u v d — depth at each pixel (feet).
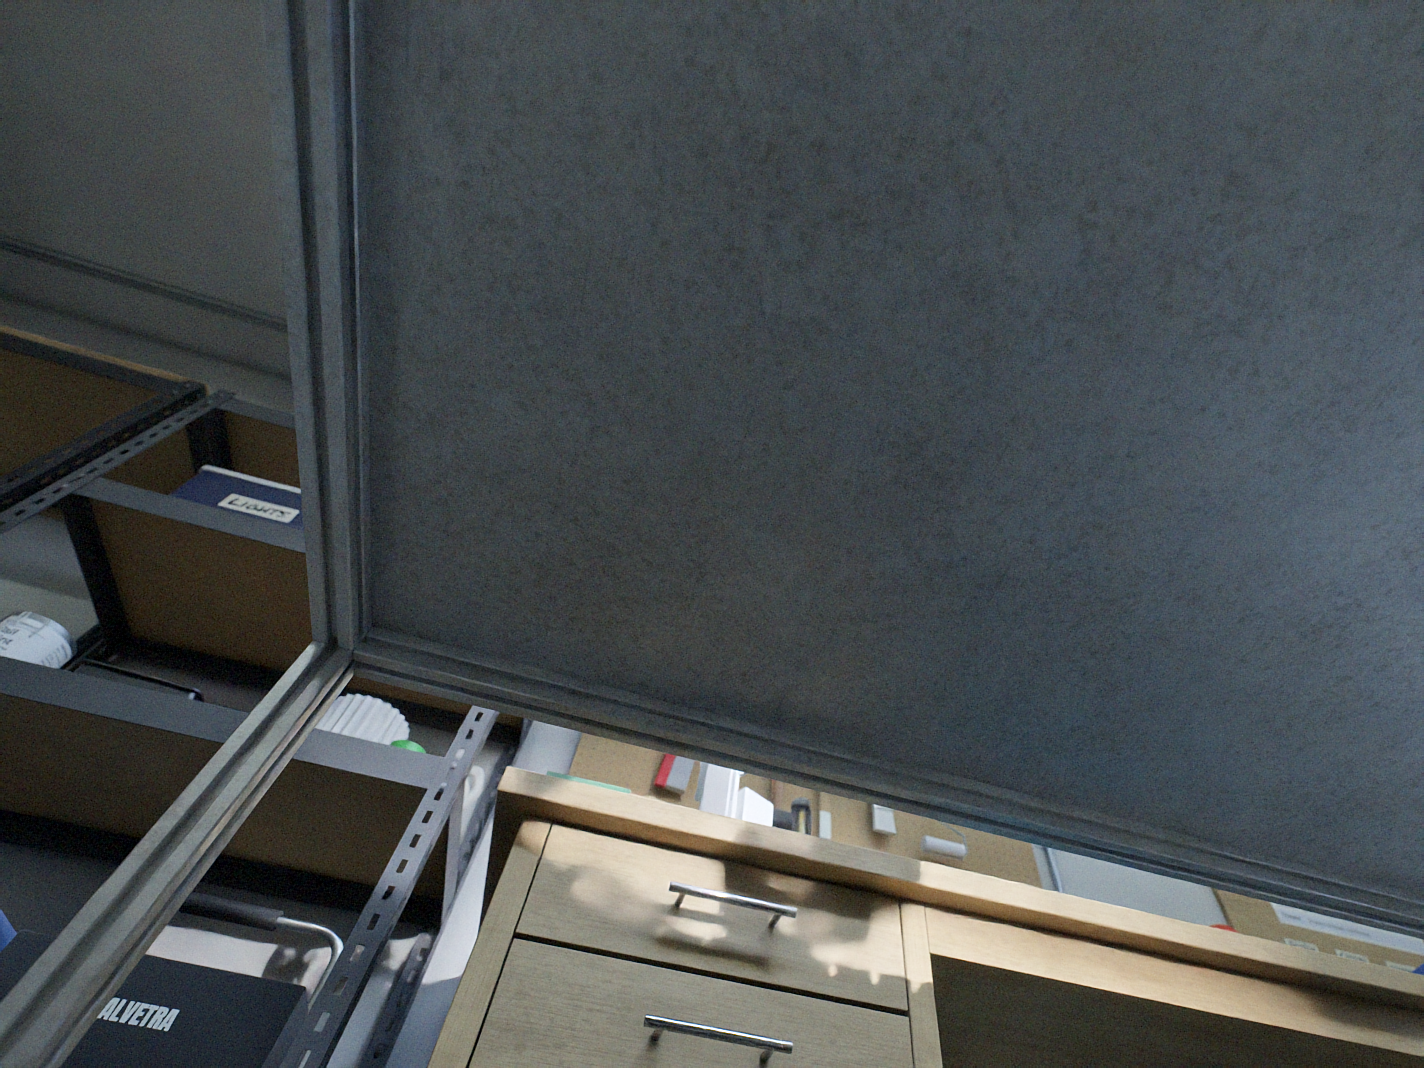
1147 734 2.363
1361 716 2.259
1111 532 1.921
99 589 4.903
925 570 2.030
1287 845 2.663
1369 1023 3.547
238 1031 2.692
